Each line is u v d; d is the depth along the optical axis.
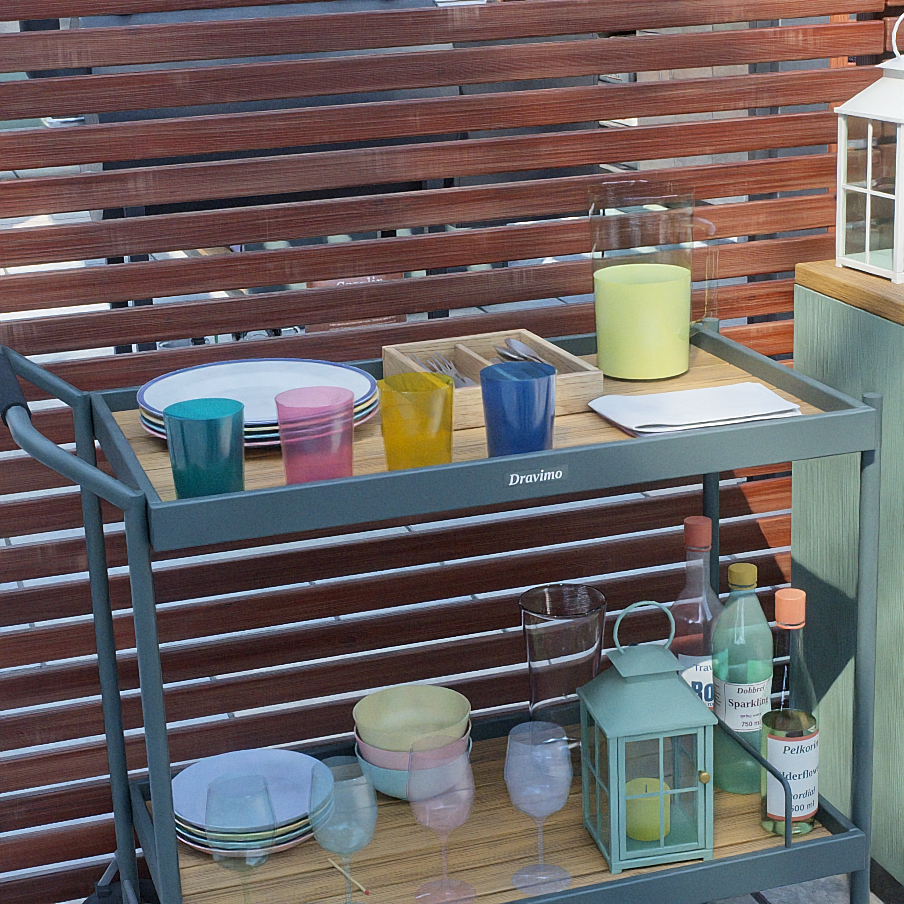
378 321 4.273
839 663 2.521
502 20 2.362
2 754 3.168
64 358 5.836
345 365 2.170
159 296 2.321
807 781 2.158
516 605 2.590
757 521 2.673
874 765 2.463
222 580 2.446
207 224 2.316
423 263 2.414
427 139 4.109
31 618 2.381
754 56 2.481
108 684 2.254
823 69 2.519
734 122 2.496
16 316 6.446
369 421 2.109
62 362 2.309
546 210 2.447
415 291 2.419
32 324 2.282
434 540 2.524
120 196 2.273
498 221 4.264
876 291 2.316
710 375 2.238
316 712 2.538
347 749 2.405
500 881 2.113
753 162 2.521
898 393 2.285
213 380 2.153
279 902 2.089
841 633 2.504
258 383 2.166
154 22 3.985
